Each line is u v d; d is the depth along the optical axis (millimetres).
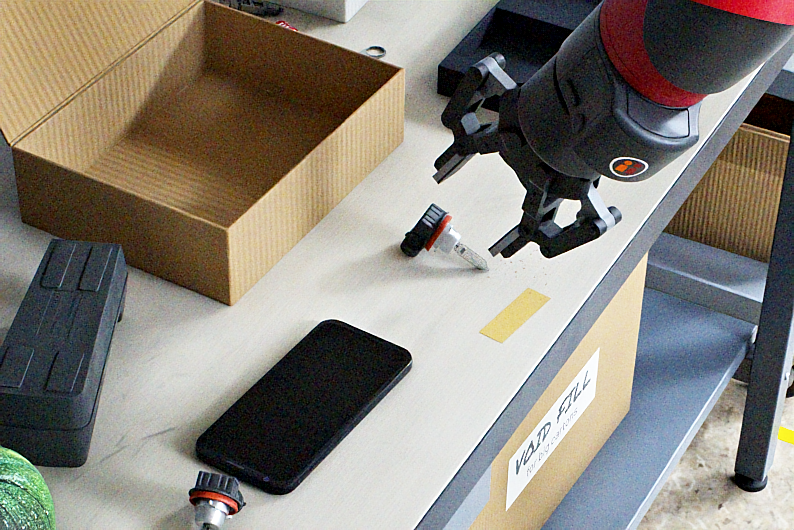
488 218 1464
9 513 1120
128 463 1255
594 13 1200
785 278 2344
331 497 1248
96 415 1284
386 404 1312
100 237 1390
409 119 1546
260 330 1356
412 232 1407
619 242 1455
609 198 1492
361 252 1424
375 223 1449
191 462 1260
